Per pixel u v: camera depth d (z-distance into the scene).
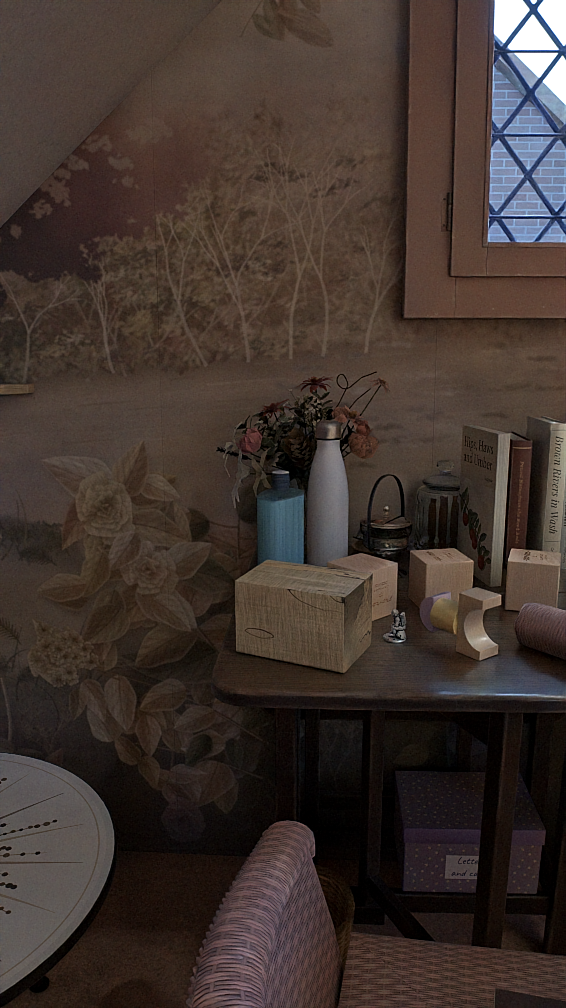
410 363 1.404
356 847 1.524
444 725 1.556
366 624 0.932
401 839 1.368
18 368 1.454
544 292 1.317
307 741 1.505
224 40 1.303
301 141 1.332
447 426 1.424
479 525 1.216
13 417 1.475
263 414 1.318
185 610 1.538
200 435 1.459
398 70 1.295
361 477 1.456
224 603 1.529
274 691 0.830
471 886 1.330
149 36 1.214
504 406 1.409
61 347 1.440
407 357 1.402
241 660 0.911
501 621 1.033
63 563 1.534
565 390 1.395
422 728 1.560
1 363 1.454
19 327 1.437
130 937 1.414
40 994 1.275
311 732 1.501
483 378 1.401
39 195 1.381
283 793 1.281
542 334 1.376
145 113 1.338
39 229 1.395
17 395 1.465
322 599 0.862
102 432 1.470
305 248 1.372
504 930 1.423
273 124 1.329
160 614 1.544
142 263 1.396
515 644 0.952
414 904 1.336
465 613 0.910
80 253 1.399
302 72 1.306
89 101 1.251
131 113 1.340
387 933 1.422
